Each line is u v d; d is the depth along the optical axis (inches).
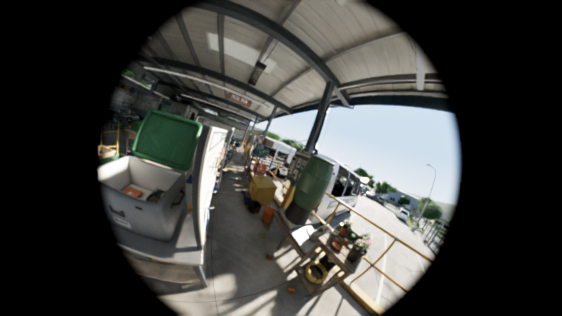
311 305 16.01
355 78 63.90
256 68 58.69
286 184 151.41
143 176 12.61
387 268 39.25
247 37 51.32
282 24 34.61
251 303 14.80
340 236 34.95
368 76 51.89
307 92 131.67
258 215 77.55
